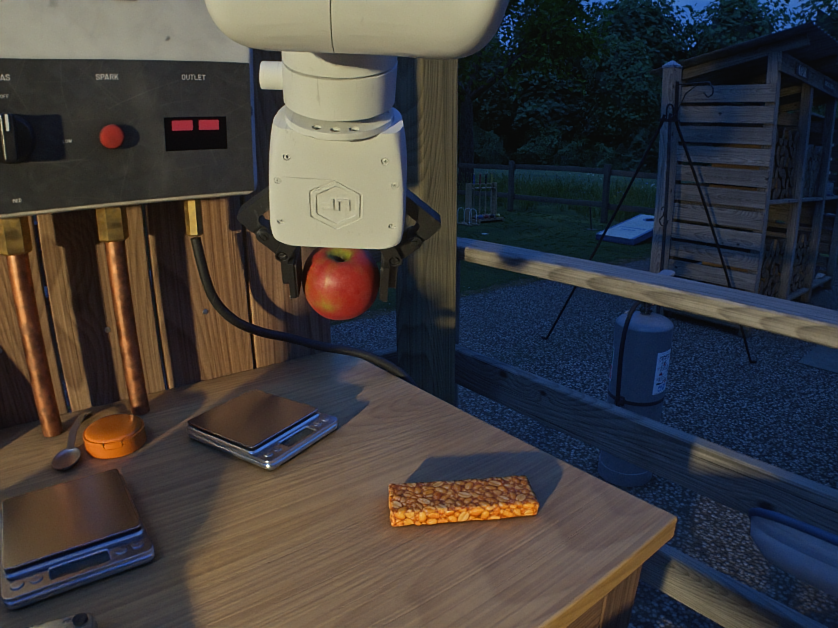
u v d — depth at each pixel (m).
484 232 8.252
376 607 0.340
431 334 1.104
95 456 0.501
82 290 0.583
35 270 0.546
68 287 0.573
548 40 13.370
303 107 0.335
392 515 0.419
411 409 0.625
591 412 0.999
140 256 0.618
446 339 1.133
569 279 0.951
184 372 0.683
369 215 0.401
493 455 0.528
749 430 2.290
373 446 0.545
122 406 0.617
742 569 1.470
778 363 3.057
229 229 0.681
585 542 0.400
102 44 0.437
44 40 0.407
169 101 0.484
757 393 2.662
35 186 0.428
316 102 0.329
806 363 3.029
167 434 0.557
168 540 0.394
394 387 0.684
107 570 0.345
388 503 0.453
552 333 3.636
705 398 2.626
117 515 0.390
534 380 1.103
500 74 14.304
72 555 0.350
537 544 0.400
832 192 4.666
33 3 0.394
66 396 2.613
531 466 0.507
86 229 0.572
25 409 0.566
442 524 0.426
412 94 0.981
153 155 0.487
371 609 0.338
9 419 0.556
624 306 4.279
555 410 1.068
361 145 0.362
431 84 0.970
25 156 0.410
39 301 0.555
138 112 0.469
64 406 0.594
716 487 0.819
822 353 3.187
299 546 0.397
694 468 0.847
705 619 1.303
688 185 3.631
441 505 0.427
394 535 0.412
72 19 0.416
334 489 0.471
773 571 1.449
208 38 0.494
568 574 0.367
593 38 12.983
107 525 0.378
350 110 0.333
